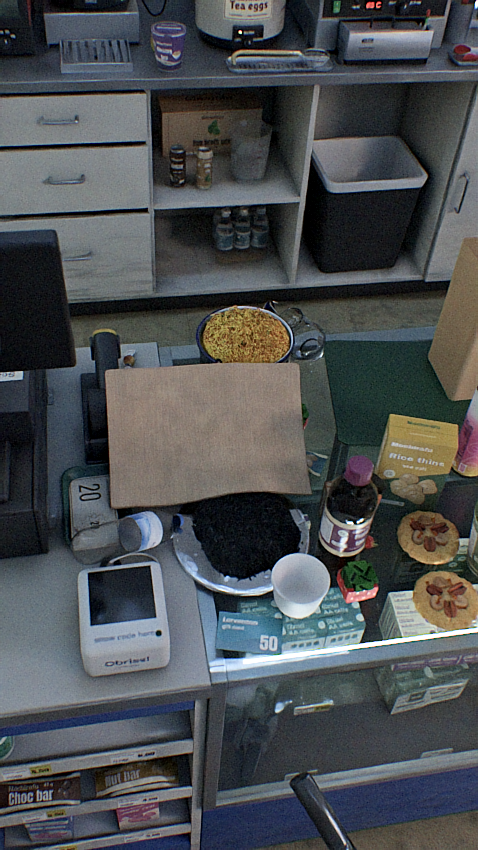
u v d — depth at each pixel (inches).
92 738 45.23
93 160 92.92
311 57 91.66
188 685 38.64
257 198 101.43
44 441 46.95
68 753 44.59
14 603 41.24
